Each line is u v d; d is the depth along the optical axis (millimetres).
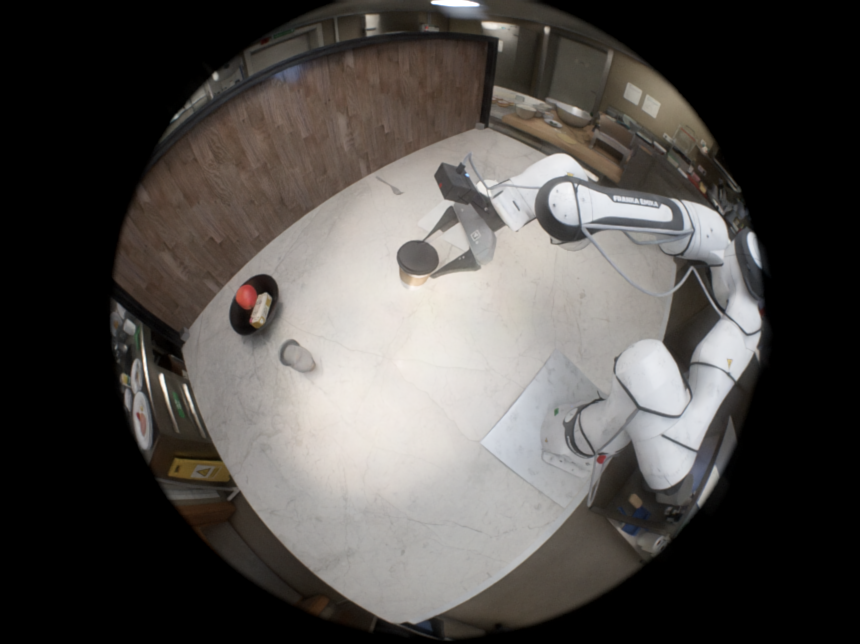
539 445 526
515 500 474
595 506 1030
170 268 456
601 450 325
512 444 530
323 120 609
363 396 587
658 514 766
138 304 349
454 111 982
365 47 442
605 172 1127
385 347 641
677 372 214
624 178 2311
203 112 234
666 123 1439
